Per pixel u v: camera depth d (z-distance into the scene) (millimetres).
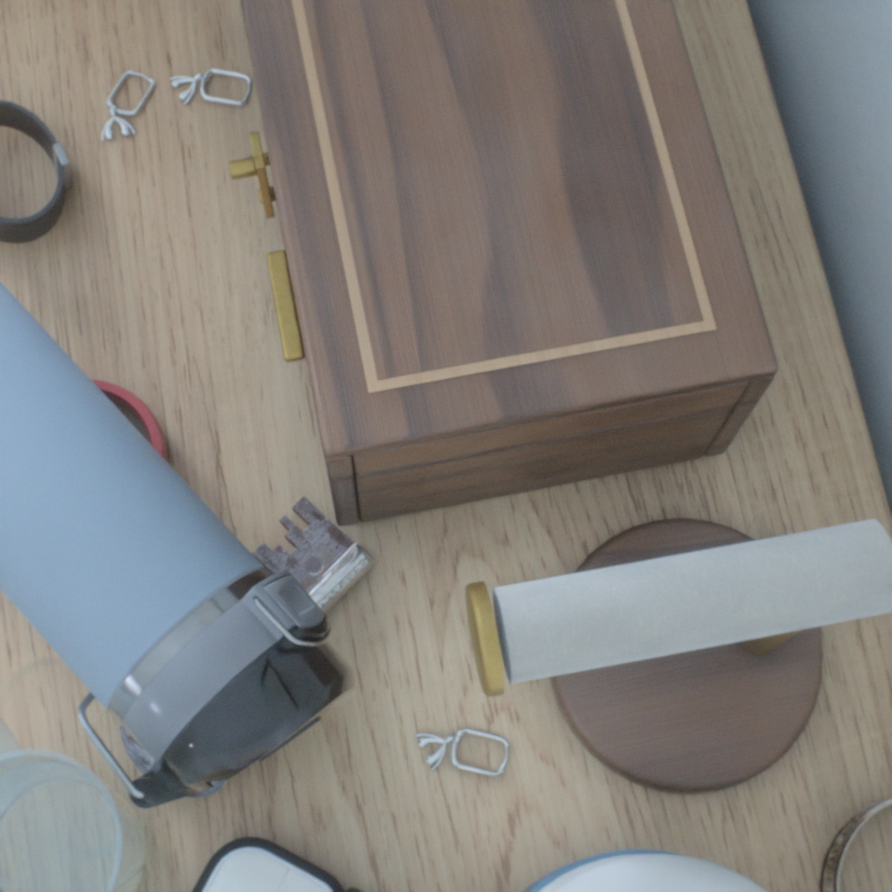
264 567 578
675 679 611
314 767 614
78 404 568
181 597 539
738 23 719
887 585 488
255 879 584
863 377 715
